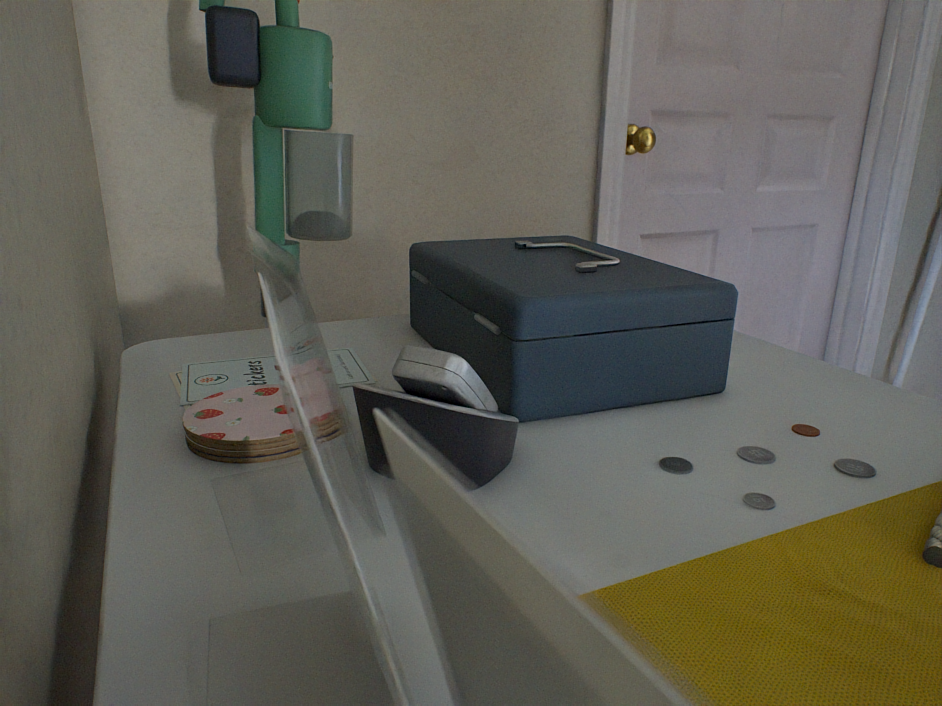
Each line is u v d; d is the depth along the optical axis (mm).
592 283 529
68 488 394
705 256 1649
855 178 1784
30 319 348
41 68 519
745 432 494
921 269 1878
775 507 396
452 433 384
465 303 566
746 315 1766
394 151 1159
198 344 672
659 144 1495
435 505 121
